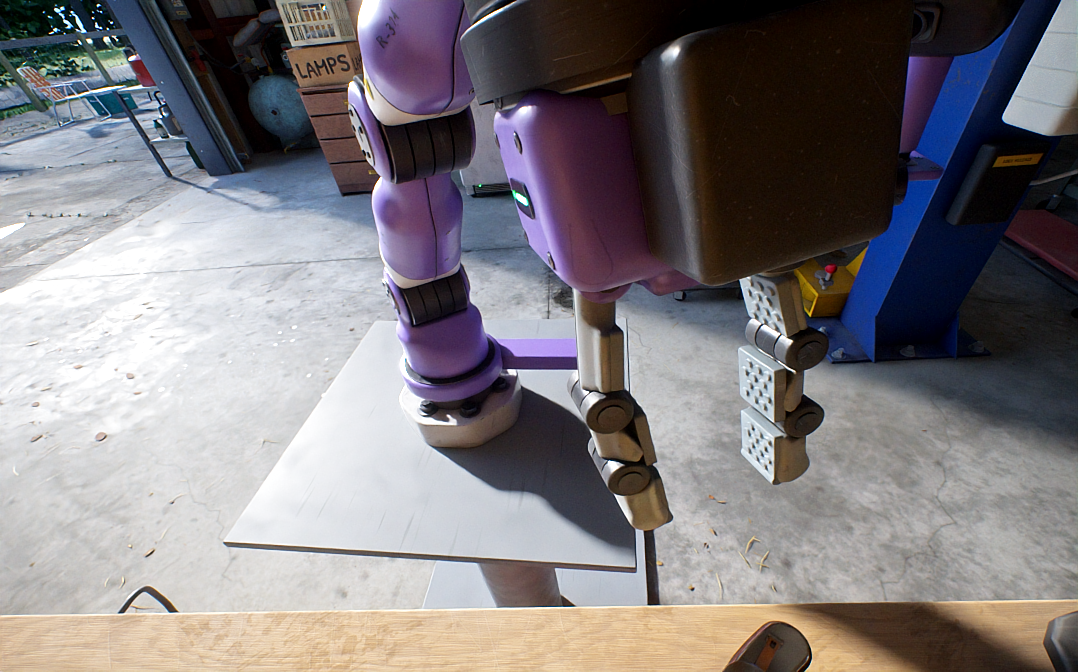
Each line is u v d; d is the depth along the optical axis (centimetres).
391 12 17.8
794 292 11.6
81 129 752.9
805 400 13.7
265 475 155.1
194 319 240.5
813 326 190.0
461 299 48.8
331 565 128.1
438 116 25.2
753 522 127.4
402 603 118.4
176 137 451.5
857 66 6.0
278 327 227.4
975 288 203.6
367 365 72.4
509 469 54.4
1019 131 125.7
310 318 231.5
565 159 7.8
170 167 501.2
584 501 50.3
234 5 505.3
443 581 120.6
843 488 133.2
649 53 6.3
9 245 351.9
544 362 57.5
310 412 177.4
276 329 226.1
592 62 6.7
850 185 6.7
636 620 35.4
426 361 51.5
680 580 117.0
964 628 33.2
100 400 194.2
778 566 117.6
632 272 9.0
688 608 35.8
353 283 256.7
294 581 125.4
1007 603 34.2
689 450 148.3
